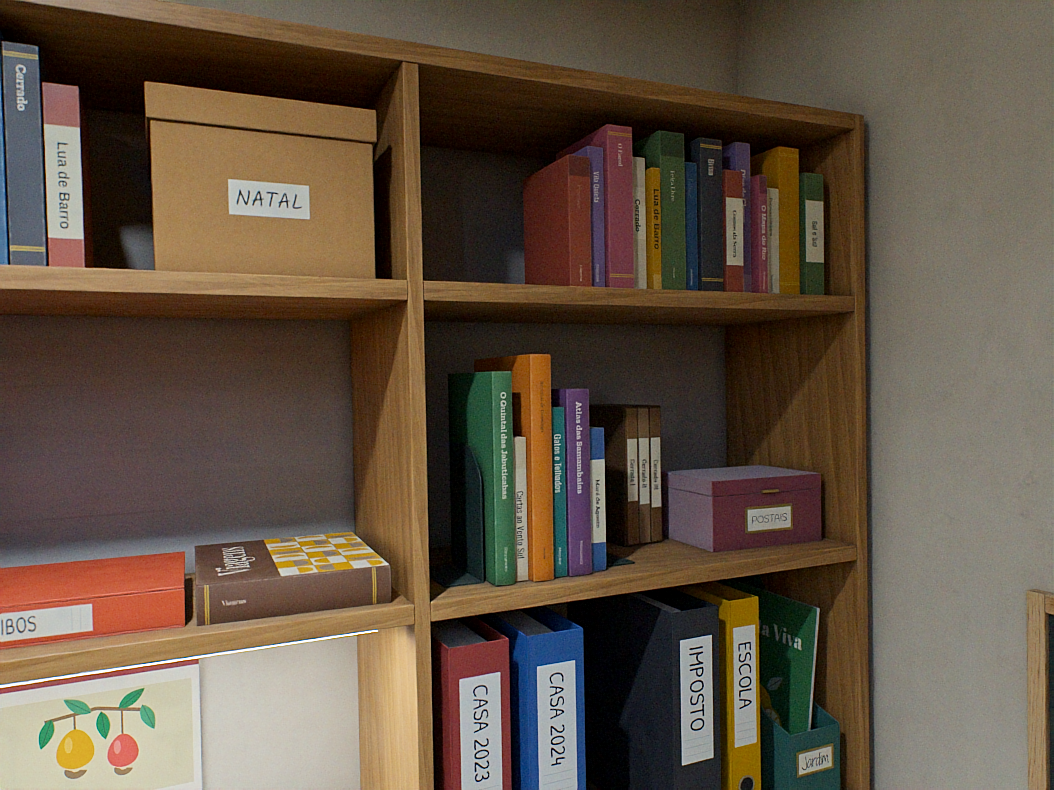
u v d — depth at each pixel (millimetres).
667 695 1050
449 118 1075
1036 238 963
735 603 1092
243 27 812
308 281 844
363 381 1088
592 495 1028
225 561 942
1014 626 1001
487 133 1142
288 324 1117
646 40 1359
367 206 886
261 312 1004
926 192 1097
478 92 981
